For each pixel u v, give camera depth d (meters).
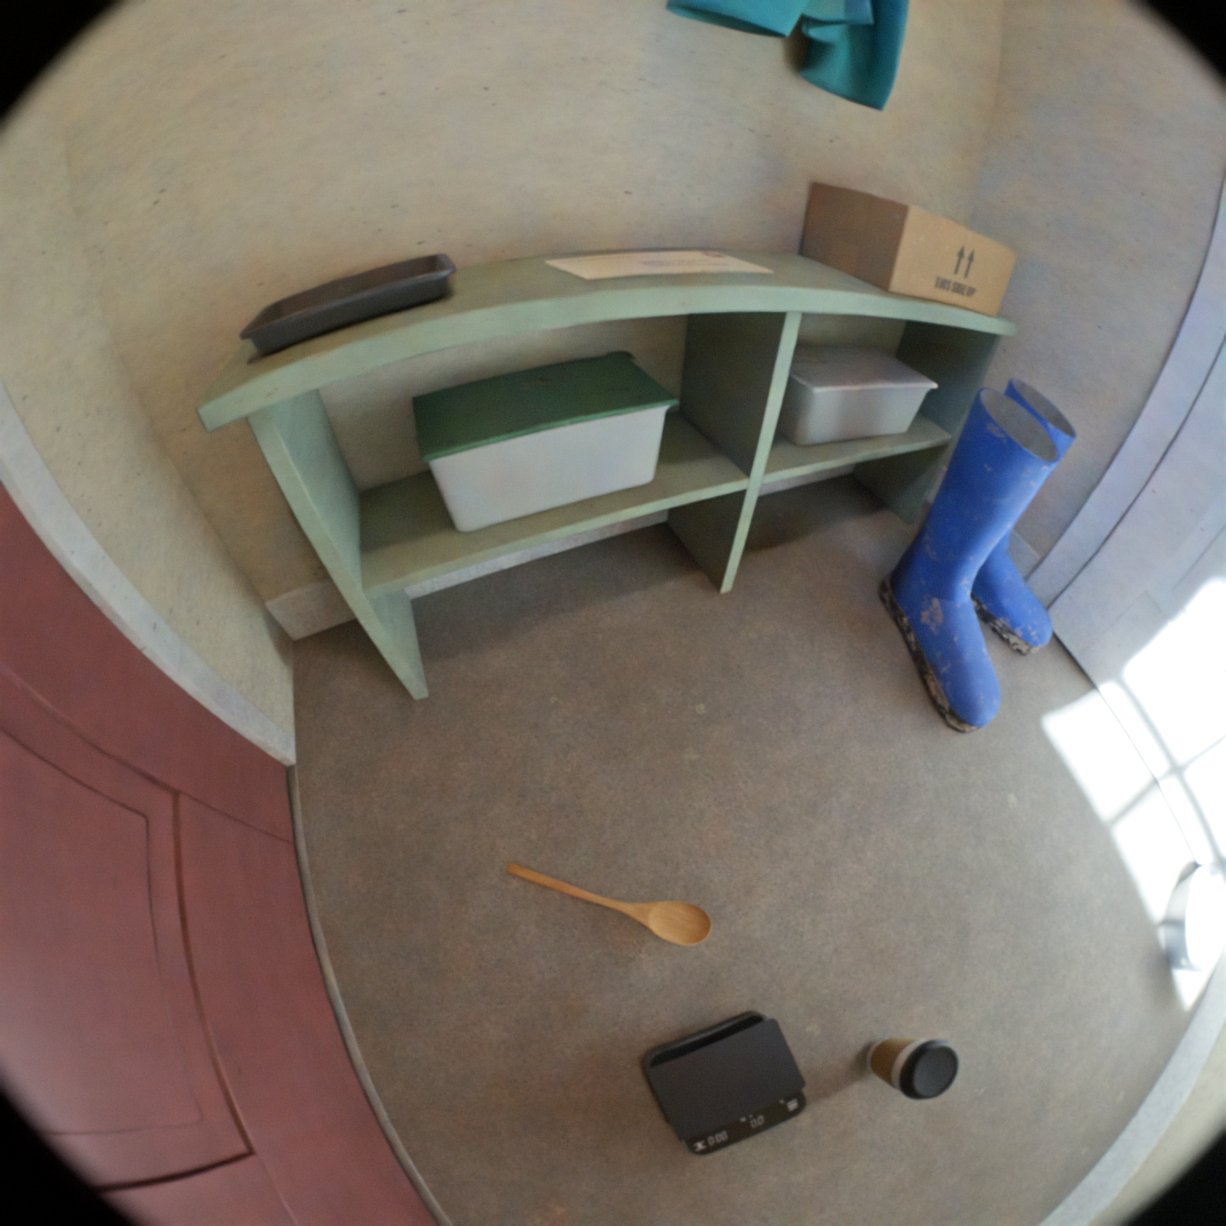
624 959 0.390
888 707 0.577
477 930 0.400
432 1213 0.161
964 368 0.578
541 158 0.317
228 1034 0.163
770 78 0.289
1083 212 0.309
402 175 0.279
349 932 0.377
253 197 0.220
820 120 0.342
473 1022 0.335
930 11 0.173
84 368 0.184
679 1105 0.255
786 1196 0.193
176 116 0.105
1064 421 0.478
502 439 0.381
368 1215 0.106
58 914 0.085
